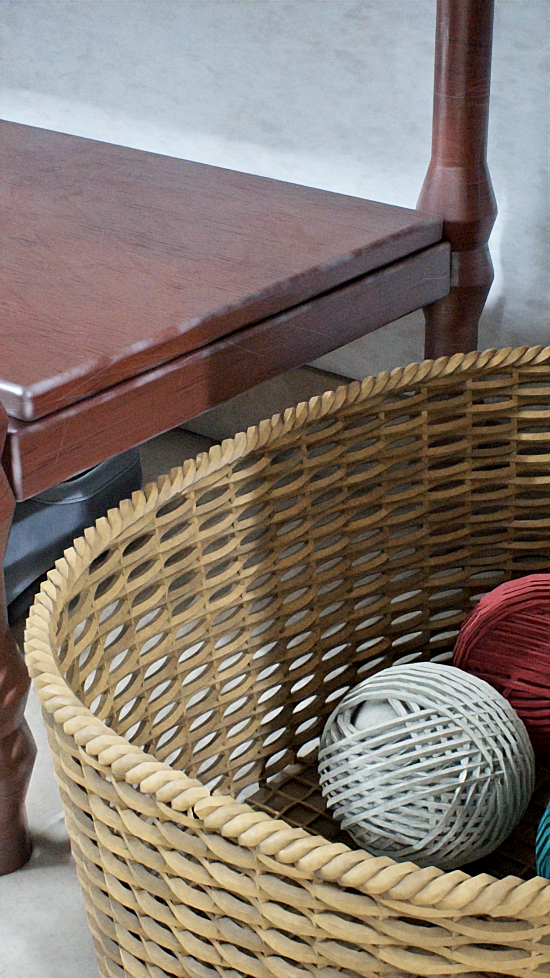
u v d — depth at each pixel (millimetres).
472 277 859
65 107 1084
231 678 720
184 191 876
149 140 1046
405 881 442
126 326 698
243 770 767
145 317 708
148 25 1012
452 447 782
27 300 728
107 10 1029
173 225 823
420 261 827
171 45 1006
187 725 696
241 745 785
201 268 764
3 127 1001
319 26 930
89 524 927
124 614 639
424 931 451
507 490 802
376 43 910
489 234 860
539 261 892
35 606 570
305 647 751
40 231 816
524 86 860
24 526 881
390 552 784
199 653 692
